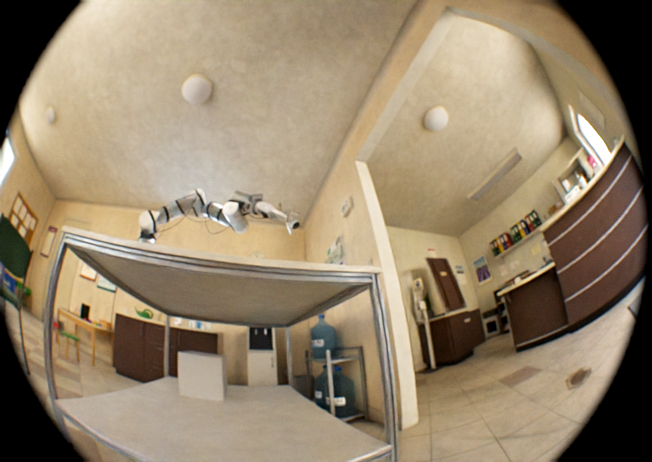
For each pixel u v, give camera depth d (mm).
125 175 1886
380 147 2117
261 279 599
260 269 592
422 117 1762
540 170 2170
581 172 1144
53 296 213
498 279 3048
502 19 288
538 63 743
